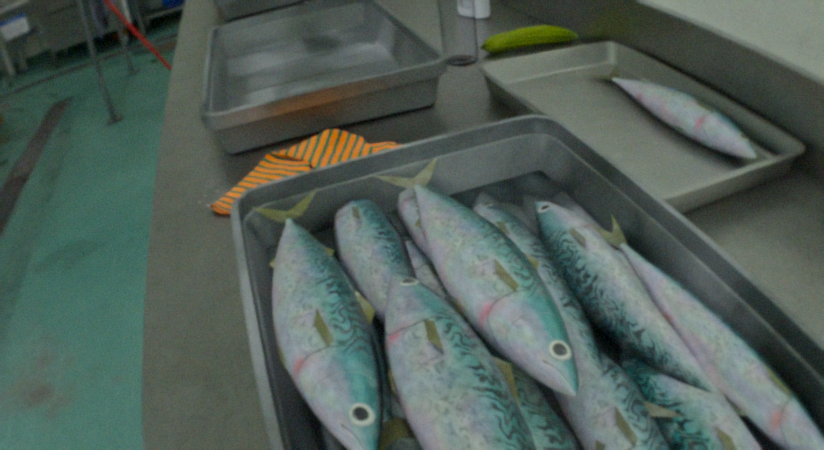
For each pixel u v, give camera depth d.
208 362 0.500
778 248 0.531
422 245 0.536
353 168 0.611
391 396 0.427
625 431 0.357
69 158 3.128
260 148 0.835
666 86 0.775
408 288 0.411
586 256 0.472
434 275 0.514
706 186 0.581
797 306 0.464
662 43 0.848
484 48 1.041
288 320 0.391
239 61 1.202
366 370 0.355
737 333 0.384
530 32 1.032
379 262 0.501
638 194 0.518
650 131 0.745
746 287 0.401
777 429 0.332
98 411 1.546
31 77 5.170
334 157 0.773
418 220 0.511
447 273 0.425
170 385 0.480
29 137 3.601
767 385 0.346
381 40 1.149
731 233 0.561
